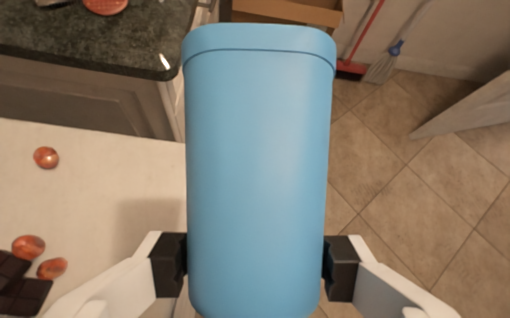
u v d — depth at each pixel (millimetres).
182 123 672
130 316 80
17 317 286
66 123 606
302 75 85
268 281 75
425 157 1487
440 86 1743
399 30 1502
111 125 594
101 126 603
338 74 1633
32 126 373
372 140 1483
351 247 89
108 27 390
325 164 90
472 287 1221
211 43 85
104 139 380
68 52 374
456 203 1392
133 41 386
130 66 383
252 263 75
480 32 1481
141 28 399
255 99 83
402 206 1339
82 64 388
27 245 287
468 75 1760
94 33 382
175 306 372
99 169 361
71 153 364
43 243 306
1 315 285
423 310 65
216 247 78
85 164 361
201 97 86
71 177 351
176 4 431
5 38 366
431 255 1255
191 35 90
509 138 1633
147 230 337
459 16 1402
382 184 1376
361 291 83
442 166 1478
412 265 1222
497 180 1490
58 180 347
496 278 1256
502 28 1453
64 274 306
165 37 398
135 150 379
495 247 1320
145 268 82
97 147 373
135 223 339
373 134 1502
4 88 494
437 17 1414
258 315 73
